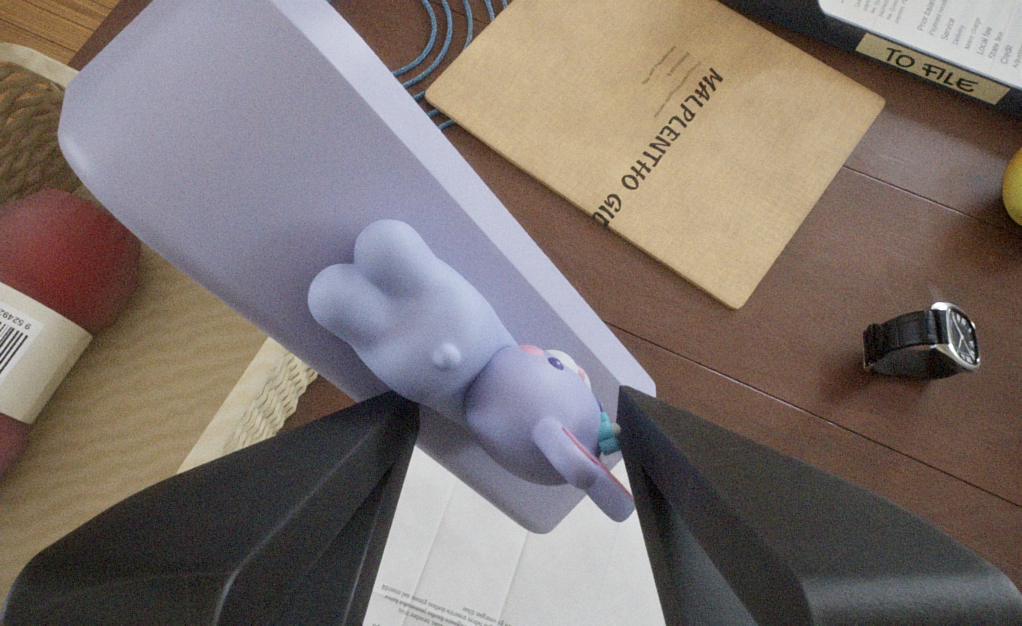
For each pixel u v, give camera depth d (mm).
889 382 520
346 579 113
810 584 71
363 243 116
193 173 113
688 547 117
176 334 511
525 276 144
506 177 565
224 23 114
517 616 459
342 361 134
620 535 477
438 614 458
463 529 475
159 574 71
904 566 74
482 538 474
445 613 458
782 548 78
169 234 114
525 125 576
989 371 525
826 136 581
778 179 567
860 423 509
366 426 116
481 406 124
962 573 72
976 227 563
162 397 496
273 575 81
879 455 502
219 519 82
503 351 128
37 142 505
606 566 471
